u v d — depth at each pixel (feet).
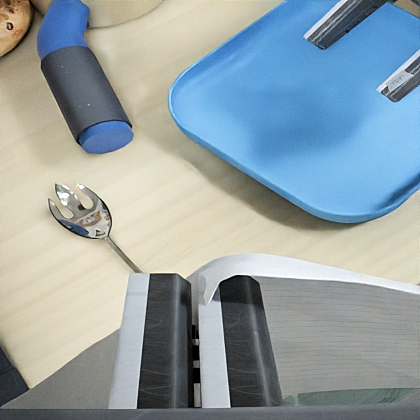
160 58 2.262
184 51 2.274
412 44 2.276
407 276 1.966
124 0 2.222
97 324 1.907
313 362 0.995
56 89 2.060
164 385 0.374
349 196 2.059
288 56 2.259
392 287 0.441
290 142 2.132
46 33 2.126
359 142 2.132
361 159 2.109
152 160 2.113
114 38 2.295
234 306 0.457
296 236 2.015
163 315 0.444
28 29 2.290
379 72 2.235
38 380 1.841
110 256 1.988
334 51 2.267
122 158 2.115
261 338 0.425
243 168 2.025
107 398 0.607
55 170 2.098
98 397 0.620
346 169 2.095
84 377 0.663
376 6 1.921
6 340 1.885
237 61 2.244
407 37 2.282
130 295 0.468
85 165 2.105
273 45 2.276
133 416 0.292
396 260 1.985
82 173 2.095
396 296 0.663
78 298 1.937
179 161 2.112
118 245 2.002
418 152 2.119
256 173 2.001
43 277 1.961
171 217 2.038
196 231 2.020
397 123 2.159
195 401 0.509
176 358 0.400
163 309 0.452
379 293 0.662
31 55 2.268
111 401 0.359
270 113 2.173
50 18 2.152
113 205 2.053
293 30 2.300
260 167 2.097
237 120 2.162
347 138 2.138
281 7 2.252
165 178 2.089
